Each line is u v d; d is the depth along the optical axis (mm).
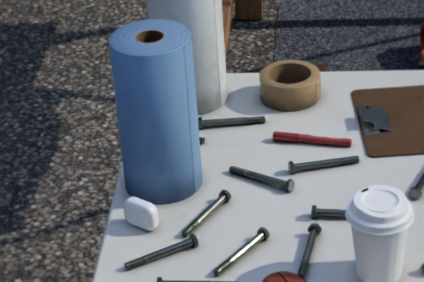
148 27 1953
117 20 4324
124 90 1921
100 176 3483
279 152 2123
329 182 2036
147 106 1918
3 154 3613
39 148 3630
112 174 3488
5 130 3729
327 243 1895
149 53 1877
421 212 1950
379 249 1759
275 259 1869
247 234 1927
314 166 2063
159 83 1898
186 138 1970
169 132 1945
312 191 2017
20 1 4505
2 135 3705
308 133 2170
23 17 4389
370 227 1735
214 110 2257
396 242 1758
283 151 2125
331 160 2068
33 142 3660
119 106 1953
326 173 2059
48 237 3248
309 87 2224
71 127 3721
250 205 1993
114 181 3457
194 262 1874
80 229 3271
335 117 2211
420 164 2066
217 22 2186
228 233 1932
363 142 2135
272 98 2235
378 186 1790
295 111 2237
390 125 2170
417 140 2124
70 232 3262
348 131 2168
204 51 2187
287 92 2217
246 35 4169
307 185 2032
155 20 1973
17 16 4399
